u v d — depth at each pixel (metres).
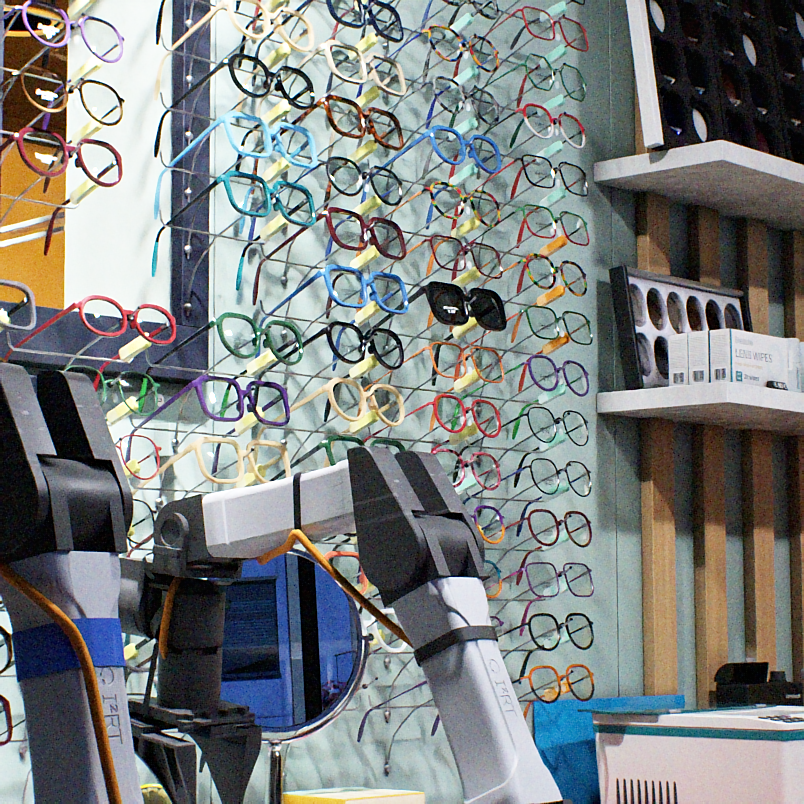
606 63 2.990
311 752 2.430
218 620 1.854
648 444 2.969
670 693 2.954
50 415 1.357
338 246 2.531
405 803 2.331
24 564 1.287
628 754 2.670
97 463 1.348
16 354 2.117
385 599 1.690
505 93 2.805
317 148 2.516
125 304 2.384
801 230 3.317
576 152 2.918
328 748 2.452
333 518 1.741
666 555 2.973
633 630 2.934
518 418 2.577
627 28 3.037
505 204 2.706
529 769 1.624
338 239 2.320
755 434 3.178
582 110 2.937
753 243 3.216
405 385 2.605
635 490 2.964
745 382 2.834
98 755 1.264
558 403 2.842
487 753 1.624
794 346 3.052
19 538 1.275
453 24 2.630
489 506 2.507
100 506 1.317
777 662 3.215
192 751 1.815
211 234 2.271
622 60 3.021
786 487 3.275
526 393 2.790
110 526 1.322
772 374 2.887
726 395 2.767
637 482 2.969
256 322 2.415
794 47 3.198
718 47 3.023
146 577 1.877
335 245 2.527
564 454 2.844
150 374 2.252
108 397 2.237
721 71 3.015
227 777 1.869
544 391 2.820
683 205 3.114
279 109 2.315
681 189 2.996
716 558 3.070
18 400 1.301
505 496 2.739
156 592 1.879
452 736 1.648
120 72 2.424
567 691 2.661
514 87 2.822
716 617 3.058
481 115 2.537
